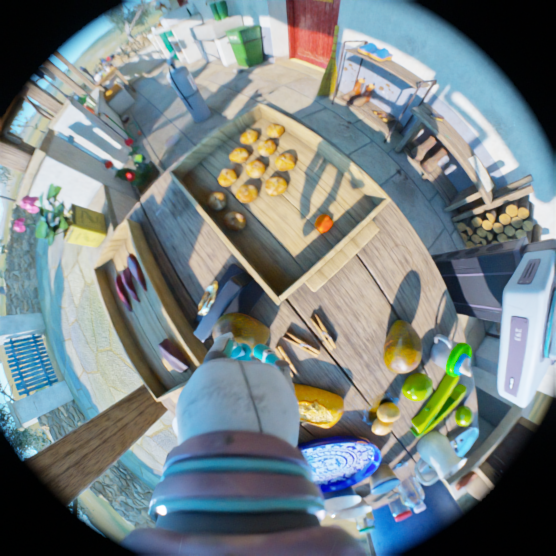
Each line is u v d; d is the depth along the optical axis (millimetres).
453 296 348
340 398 248
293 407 67
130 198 803
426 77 347
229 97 1187
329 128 1049
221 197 275
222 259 296
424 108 520
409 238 254
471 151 466
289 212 276
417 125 616
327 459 241
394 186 976
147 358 306
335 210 267
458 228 853
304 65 1103
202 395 57
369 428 246
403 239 256
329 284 273
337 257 240
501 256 154
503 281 157
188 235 307
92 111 714
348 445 238
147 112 1368
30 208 159
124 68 1149
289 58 1127
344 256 239
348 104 936
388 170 983
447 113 448
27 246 1719
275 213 279
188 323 298
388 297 259
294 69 1115
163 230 316
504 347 91
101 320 1287
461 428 187
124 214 668
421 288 248
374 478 190
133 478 1229
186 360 287
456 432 186
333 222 267
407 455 217
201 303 281
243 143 287
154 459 1192
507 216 362
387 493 201
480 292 236
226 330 208
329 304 271
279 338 280
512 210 307
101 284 303
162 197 321
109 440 155
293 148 279
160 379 300
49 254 1660
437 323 239
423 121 546
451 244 894
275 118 265
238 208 287
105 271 332
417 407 231
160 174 871
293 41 843
